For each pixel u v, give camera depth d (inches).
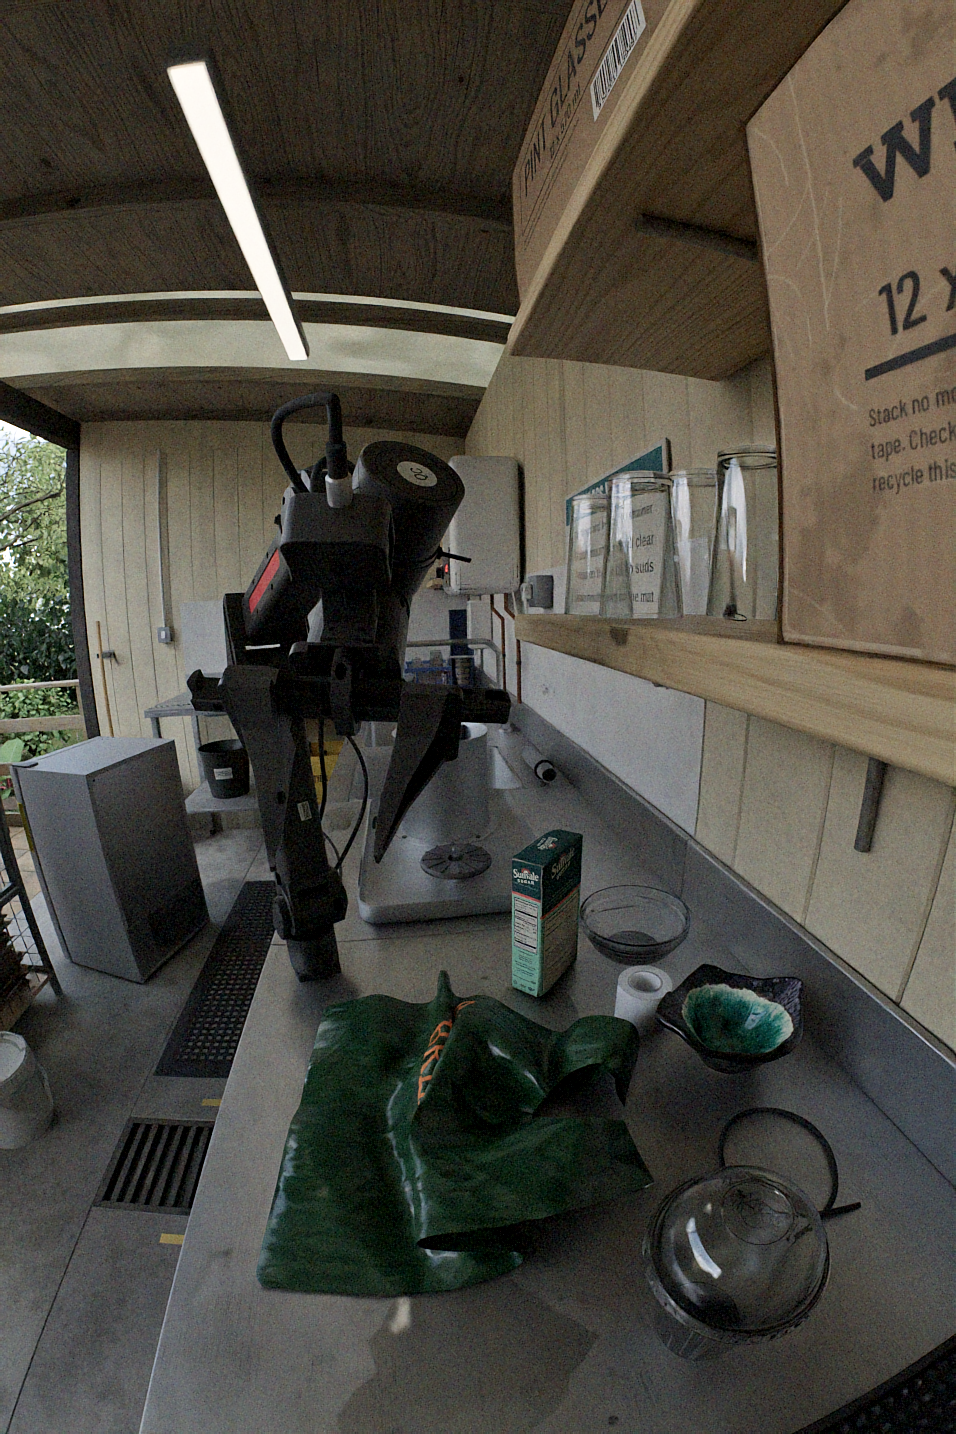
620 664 11.86
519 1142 12.61
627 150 8.63
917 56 2.38
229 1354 7.20
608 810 40.50
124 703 111.73
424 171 37.08
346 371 85.70
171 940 72.21
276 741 9.65
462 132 32.00
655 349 19.41
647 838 33.66
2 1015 48.45
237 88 25.28
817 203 4.38
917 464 4.15
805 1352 6.83
